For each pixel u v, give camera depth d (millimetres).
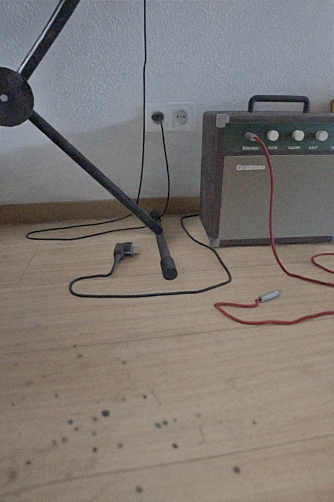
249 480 304
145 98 848
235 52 826
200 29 789
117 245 725
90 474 311
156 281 639
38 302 578
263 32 812
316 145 667
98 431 353
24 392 400
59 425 359
